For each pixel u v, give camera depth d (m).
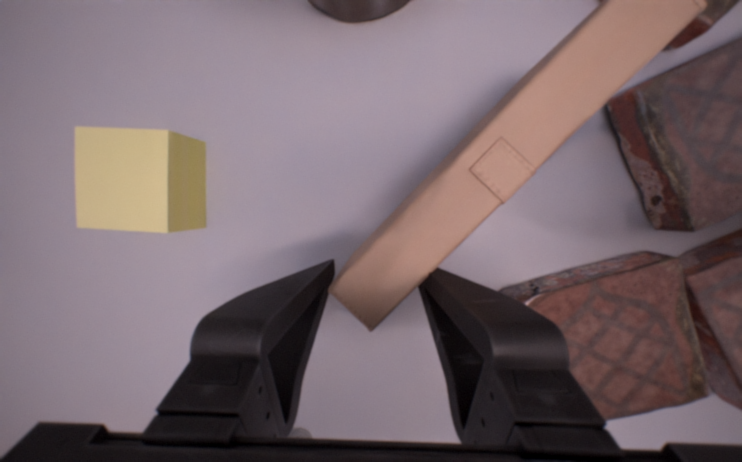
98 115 0.232
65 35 0.229
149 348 0.246
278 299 0.086
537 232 0.207
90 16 0.226
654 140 0.171
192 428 0.055
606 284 0.179
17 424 0.267
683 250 0.199
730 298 0.173
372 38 0.207
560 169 0.202
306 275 0.112
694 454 0.051
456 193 0.113
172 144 0.191
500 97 0.202
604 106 0.196
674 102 0.167
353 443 0.055
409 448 0.054
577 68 0.104
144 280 0.241
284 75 0.215
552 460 0.052
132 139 0.190
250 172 0.224
